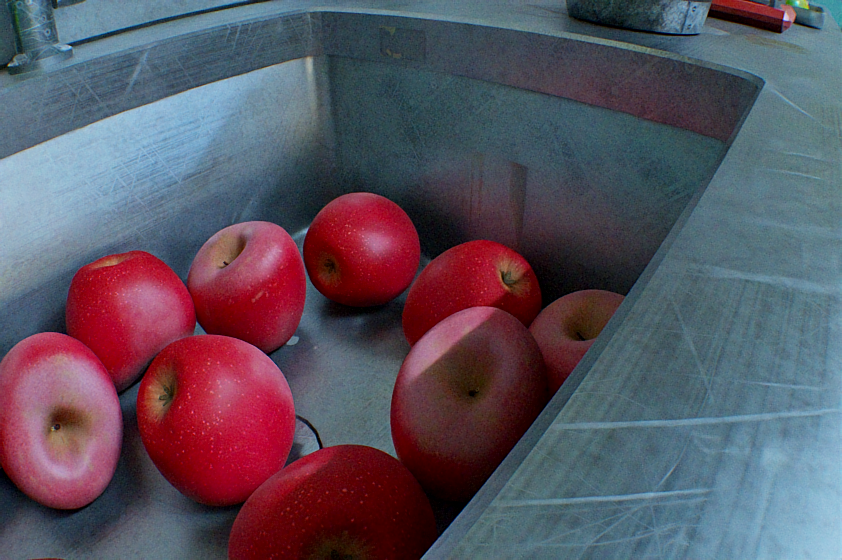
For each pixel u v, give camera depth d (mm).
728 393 66
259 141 450
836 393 64
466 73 372
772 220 108
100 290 299
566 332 295
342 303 409
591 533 52
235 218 457
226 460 251
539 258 401
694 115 278
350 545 181
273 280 339
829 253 96
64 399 249
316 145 502
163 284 324
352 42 431
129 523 265
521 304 330
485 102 375
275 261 340
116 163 353
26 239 316
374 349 387
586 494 56
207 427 246
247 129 436
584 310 298
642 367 72
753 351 73
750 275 90
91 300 297
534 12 392
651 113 296
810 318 79
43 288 336
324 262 400
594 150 334
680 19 323
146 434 249
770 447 58
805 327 77
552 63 325
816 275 89
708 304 83
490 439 243
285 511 182
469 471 241
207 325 356
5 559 236
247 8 472
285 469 207
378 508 185
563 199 365
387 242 390
